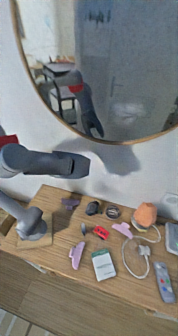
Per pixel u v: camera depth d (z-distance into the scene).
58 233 0.663
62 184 0.837
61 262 0.582
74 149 0.610
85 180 0.743
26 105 0.525
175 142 0.458
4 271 1.182
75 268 0.549
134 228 0.693
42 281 1.144
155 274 0.564
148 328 0.982
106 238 0.653
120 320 1.005
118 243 0.641
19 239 0.626
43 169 0.347
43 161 0.342
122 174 0.632
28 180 0.924
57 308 1.037
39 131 0.596
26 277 1.159
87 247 0.625
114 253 0.612
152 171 0.570
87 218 0.721
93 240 0.647
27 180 0.928
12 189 1.100
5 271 1.182
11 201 0.513
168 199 0.646
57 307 1.041
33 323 0.978
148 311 0.544
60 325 0.978
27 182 0.947
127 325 0.989
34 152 0.336
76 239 0.647
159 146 0.485
